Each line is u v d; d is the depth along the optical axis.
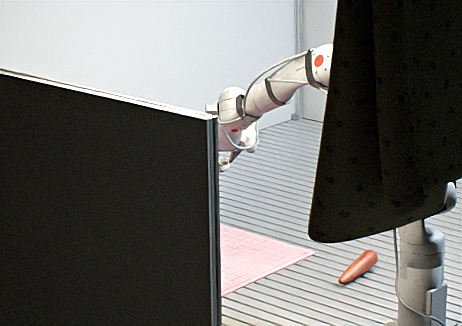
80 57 3.531
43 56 3.431
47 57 3.443
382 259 3.095
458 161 1.515
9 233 2.398
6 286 2.445
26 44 3.380
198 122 2.001
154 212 2.116
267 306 2.847
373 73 1.422
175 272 2.115
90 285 2.272
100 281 2.251
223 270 3.041
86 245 2.254
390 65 1.365
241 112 3.051
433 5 1.437
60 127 2.227
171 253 2.111
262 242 3.209
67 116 2.208
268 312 2.825
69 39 3.489
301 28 4.196
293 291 2.924
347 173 1.446
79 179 2.225
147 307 2.183
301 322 2.766
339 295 2.897
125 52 3.655
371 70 1.419
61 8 3.447
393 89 1.370
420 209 1.548
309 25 4.181
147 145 2.090
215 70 3.952
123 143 2.128
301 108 4.274
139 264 2.171
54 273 2.334
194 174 2.033
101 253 2.231
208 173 2.013
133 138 2.108
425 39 1.439
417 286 2.643
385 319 2.769
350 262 3.082
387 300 2.874
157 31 3.735
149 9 3.694
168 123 2.046
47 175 2.282
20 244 2.383
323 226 1.465
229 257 3.119
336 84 1.413
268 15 4.091
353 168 1.447
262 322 2.768
